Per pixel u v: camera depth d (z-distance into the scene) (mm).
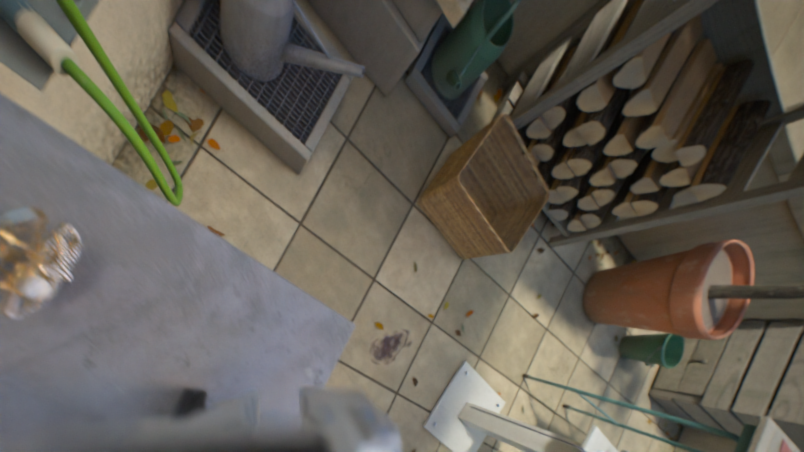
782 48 1092
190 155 913
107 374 185
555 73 1311
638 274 1586
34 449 175
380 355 1271
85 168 171
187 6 790
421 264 1311
